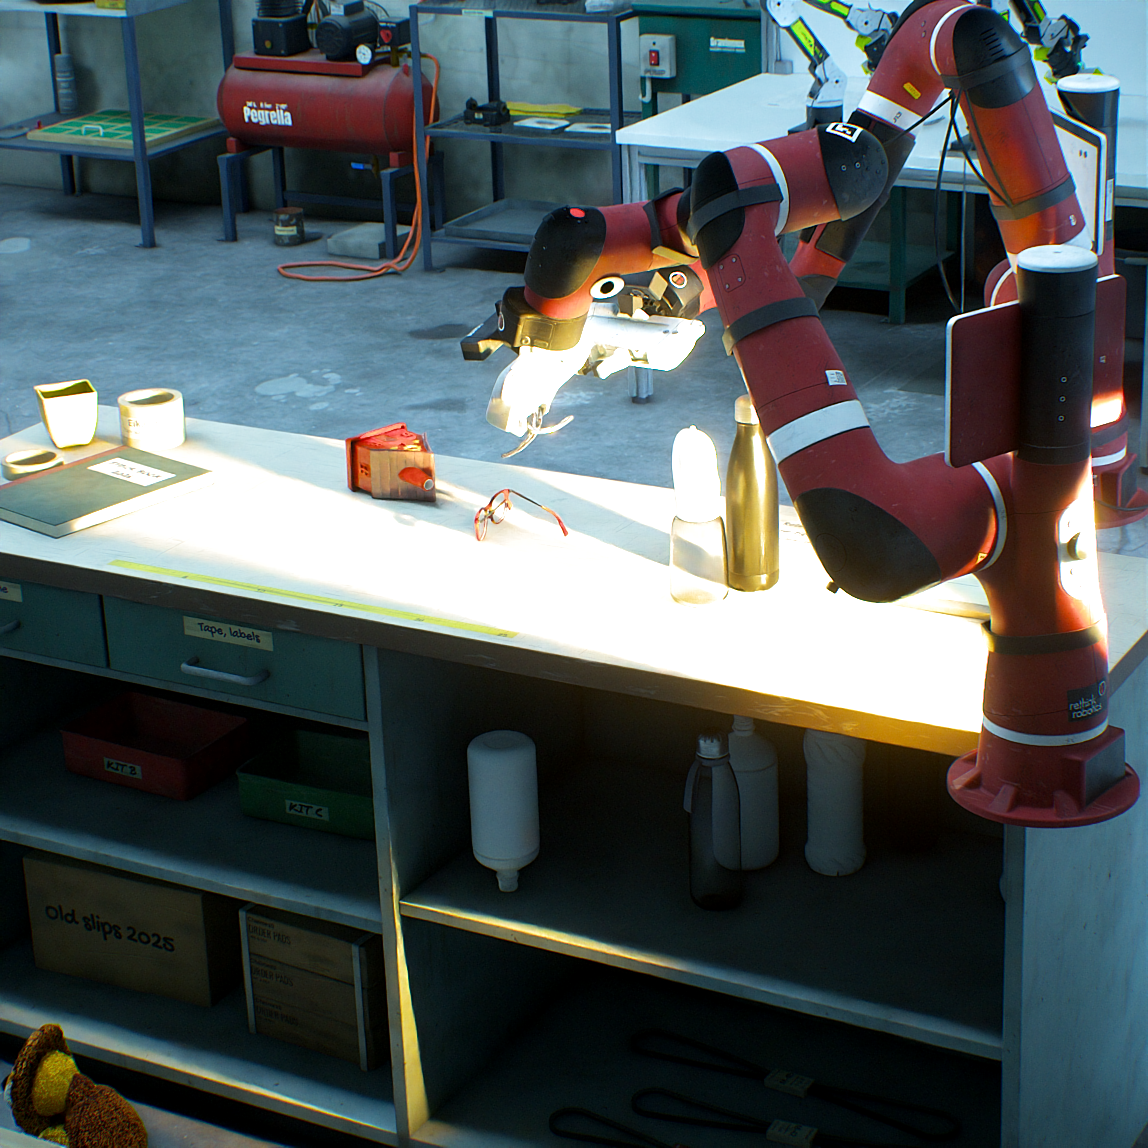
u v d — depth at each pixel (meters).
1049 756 2.905
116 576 3.743
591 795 4.023
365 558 3.755
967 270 8.416
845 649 3.382
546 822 3.944
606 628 3.479
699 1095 3.929
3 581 3.899
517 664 3.443
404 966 3.773
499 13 8.342
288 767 4.204
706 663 3.358
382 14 9.183
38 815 4.126
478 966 3.961
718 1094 3.929
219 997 4.235
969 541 2.837
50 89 10.015
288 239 9.172
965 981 3.468
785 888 3.724
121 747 4.177
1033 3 6.616
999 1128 3.819
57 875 4.274
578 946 3.598
